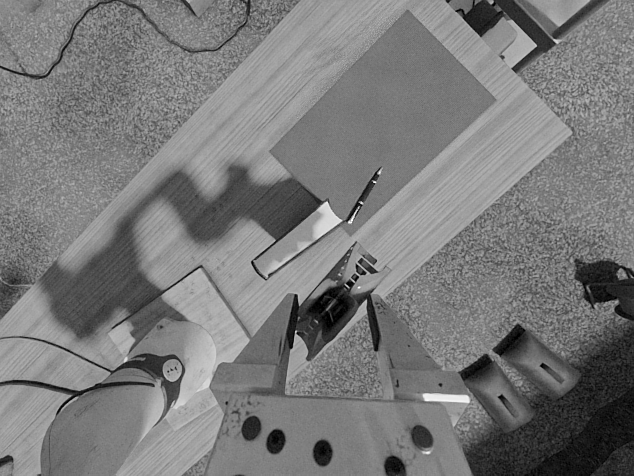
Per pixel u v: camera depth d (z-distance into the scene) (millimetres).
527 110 450
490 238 1319
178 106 1417
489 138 457
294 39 476
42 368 556
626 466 1323
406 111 463
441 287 1352
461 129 457
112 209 523
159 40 1407
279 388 101
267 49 481
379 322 125
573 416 1331
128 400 318
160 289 524
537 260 1306
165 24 1399
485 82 453
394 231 479
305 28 473
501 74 450
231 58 1379
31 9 1442
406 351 108
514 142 454
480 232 1321
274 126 487
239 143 495
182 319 506
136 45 1419
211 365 494
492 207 1310
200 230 510
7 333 559
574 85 1249
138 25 1412
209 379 498
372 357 1402
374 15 462
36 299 548
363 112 470
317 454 65
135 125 1443
